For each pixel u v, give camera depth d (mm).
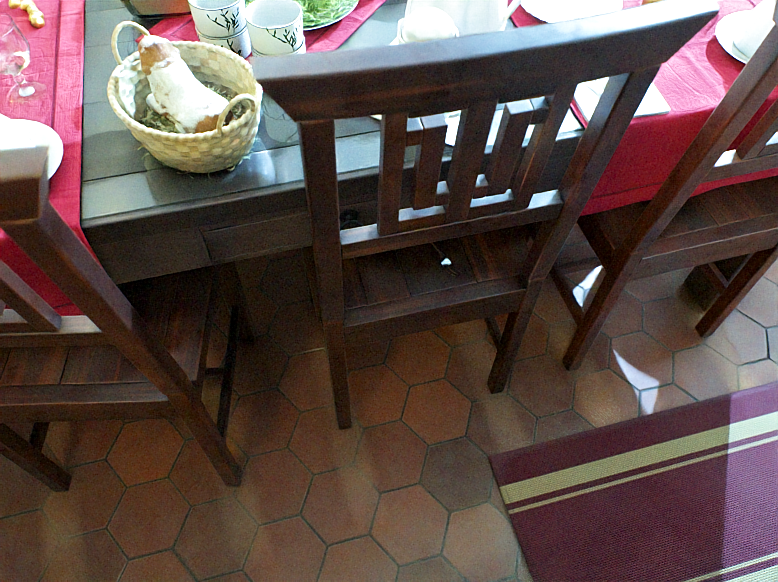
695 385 1577
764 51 788
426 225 902
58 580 1307
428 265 1200
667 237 1247
